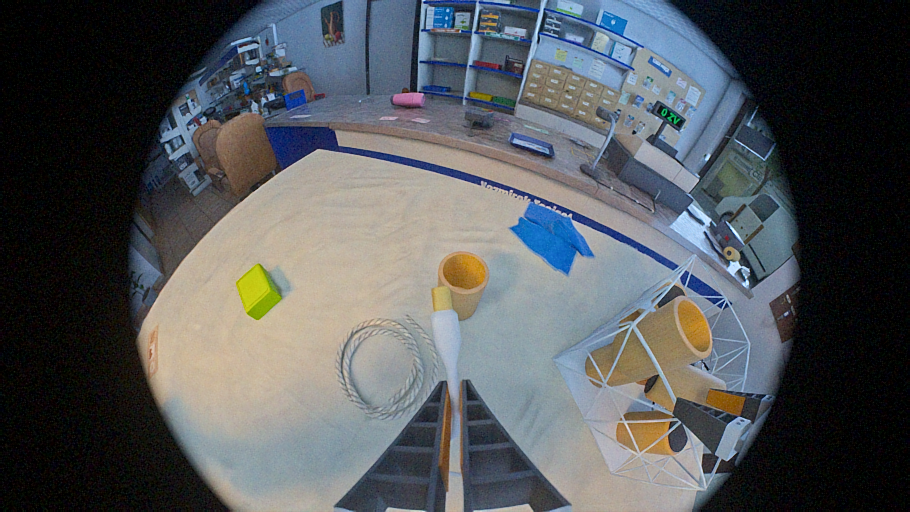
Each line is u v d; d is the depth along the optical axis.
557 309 0.361
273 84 2.092
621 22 0.741
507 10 1.049
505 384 0.274
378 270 0.360
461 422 0.066
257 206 0.423
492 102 1.782
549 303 0.366
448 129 0.679
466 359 0.290
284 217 0.409
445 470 0.051
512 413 0.249
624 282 0.428
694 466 0.158
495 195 0.552
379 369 0.263
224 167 0.896
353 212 0.443
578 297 0.383
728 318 0.779
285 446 0.166
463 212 0.487
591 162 0.724
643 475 0.177
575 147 0.814
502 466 0.053
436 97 2.155
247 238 0.355
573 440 0.227
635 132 0.652
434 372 0.265
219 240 0.336
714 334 0.869
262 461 0.139
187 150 1.152
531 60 1.380
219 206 1.509
